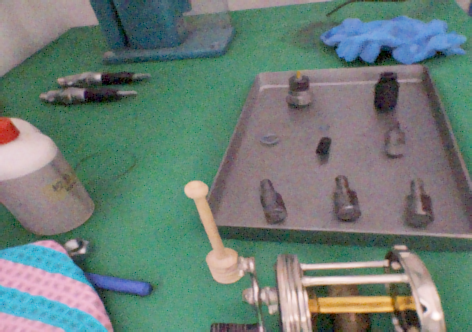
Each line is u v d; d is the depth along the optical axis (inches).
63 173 13.44
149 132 19.52
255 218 13.61
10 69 30.75
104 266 12.92
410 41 22.00
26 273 11.99
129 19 26.48
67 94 23.05
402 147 14.73
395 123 15.91
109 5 26.67
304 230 11.87
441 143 15.33
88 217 14.85
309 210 13.53
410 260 8.45
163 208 14.79
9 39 30.70
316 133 17.21
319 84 20.77
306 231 11.89
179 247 13.10
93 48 31.67
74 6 38.68
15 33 31.30
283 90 20.90
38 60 31.32
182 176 16.21
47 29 34.89
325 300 9.16
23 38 32.12
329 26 27.57
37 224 13.99
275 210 12.79
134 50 28.22
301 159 15.88
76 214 14.32
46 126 21.75
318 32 27.03
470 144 15.10
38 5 33.85
